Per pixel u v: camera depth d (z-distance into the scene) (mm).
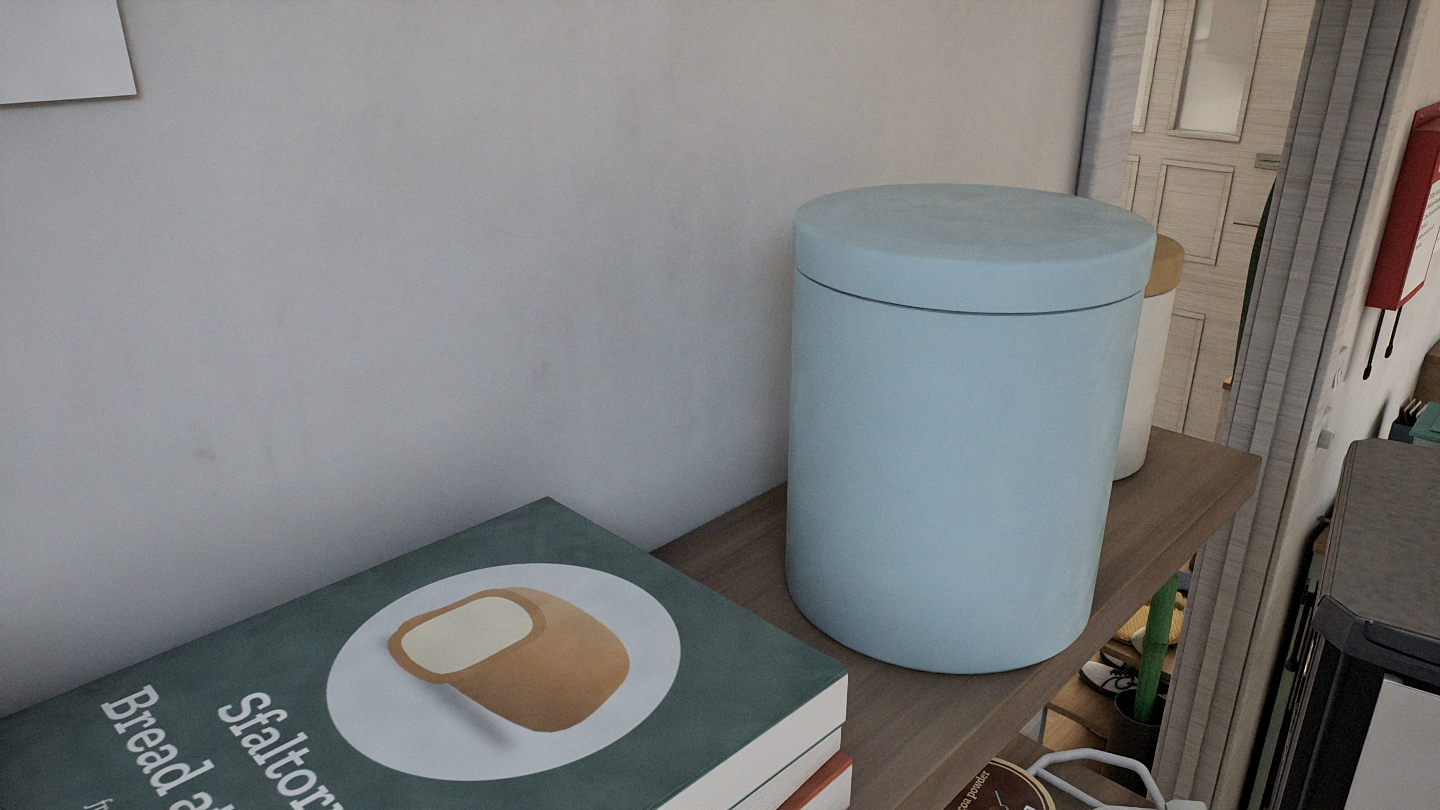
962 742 411
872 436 418
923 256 381
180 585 363
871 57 571
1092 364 401
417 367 410
